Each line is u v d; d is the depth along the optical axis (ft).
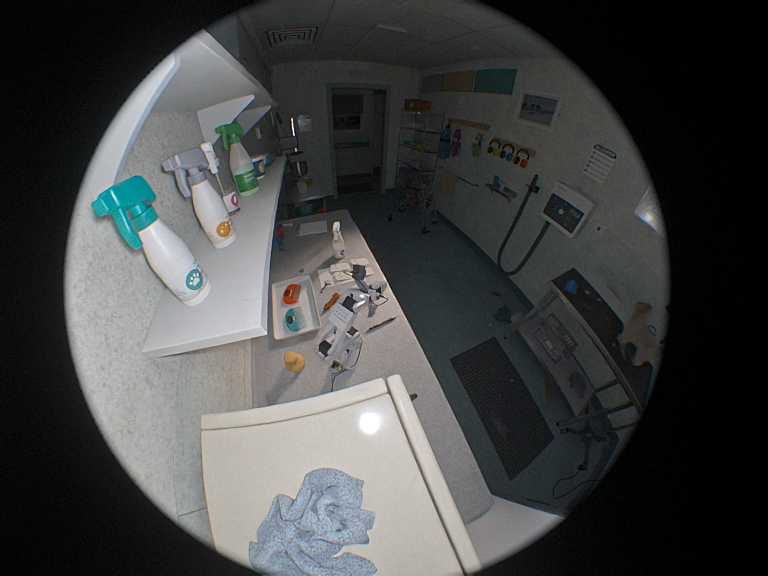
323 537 0.307
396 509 0.474
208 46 0.236
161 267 0.516
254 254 0.967
